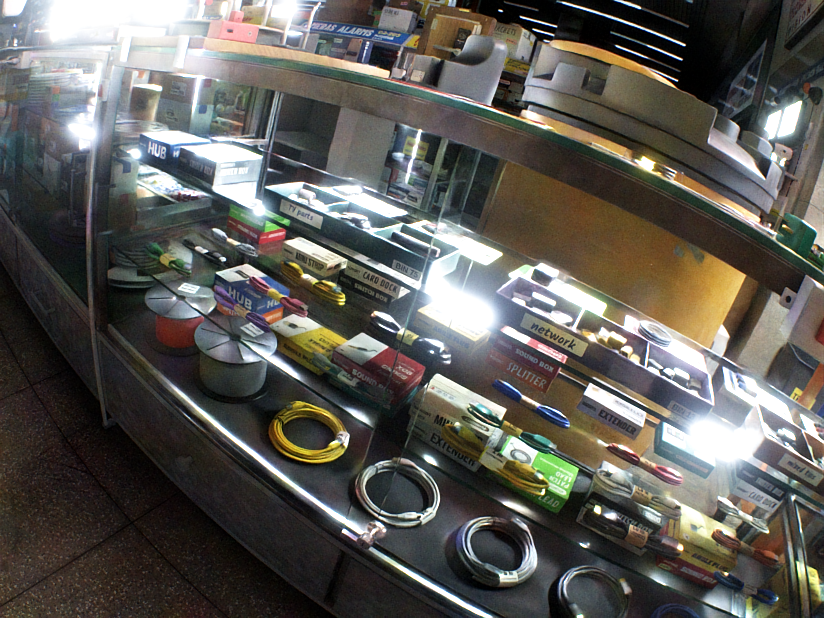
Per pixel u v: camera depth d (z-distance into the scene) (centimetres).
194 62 54.5
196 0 79.4
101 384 101.1
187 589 79.2
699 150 96.8
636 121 101.5
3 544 65.3
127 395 93.2
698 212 32.8
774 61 277.0
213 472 81.9
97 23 78.2
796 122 174.3
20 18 134.9
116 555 78.7
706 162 97.6
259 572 89.3
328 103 46.6
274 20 405.5
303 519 71.4
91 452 99.1
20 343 119.5
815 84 159.8
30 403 102.3
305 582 79.2
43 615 57.7
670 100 94.4
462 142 41.2
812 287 26.8
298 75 47.2
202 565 85.7
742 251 31.6
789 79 221.8
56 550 72.1
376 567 66.4
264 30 68.6
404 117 43.1
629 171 34.9
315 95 47.0
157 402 85.3
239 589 83.9
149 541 85.5
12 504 74.9
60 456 93.4
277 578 89.4
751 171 96.6
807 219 158.4
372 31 362.9
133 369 87.2
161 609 72.6
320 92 46.6
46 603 60.4
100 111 70.3
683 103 93.1
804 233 38.0
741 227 31.3
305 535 72.9
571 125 117.5
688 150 97.8
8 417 94.5
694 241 33.7
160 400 84.3
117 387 95.3
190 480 88.9
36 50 85.1
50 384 111.6
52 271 103.4
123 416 98.7
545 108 126.4
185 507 97.3
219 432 79.5
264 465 75.3
